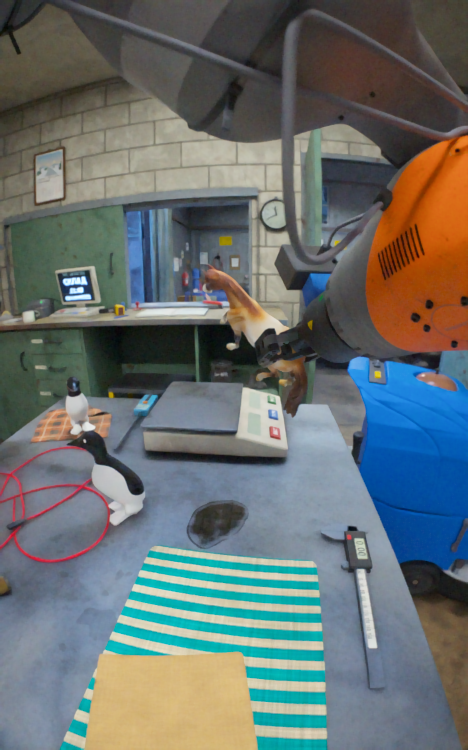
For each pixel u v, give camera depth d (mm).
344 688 224
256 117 117
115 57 102
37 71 1540
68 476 573
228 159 1991
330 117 133
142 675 242
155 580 363
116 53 99
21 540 409
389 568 360
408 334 192
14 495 507
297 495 524
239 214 10024
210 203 2164
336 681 232
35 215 2221
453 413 870
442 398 900
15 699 199
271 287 2268
